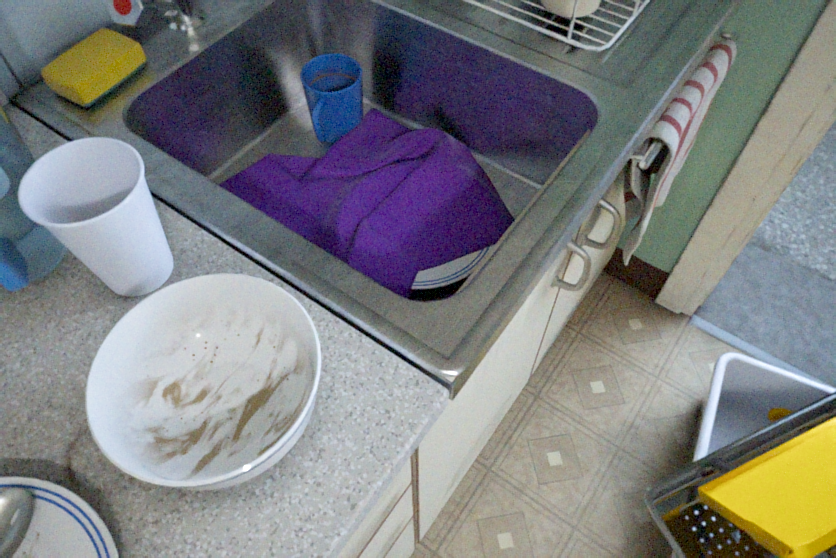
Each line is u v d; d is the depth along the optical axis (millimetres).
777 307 1528
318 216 806
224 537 438
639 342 1477
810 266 1596
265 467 422
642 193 887
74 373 509
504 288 552
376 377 505
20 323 535
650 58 731
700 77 845
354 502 451
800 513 916
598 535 1237
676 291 1464
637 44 756
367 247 747
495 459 1323
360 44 867
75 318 538
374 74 889
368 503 454
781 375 1245
